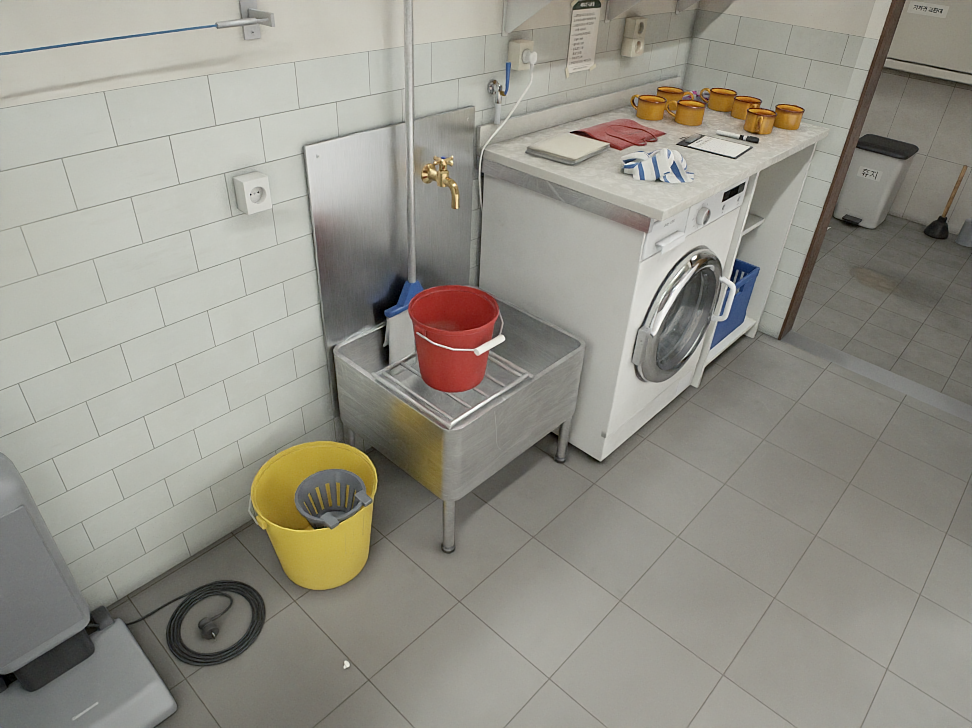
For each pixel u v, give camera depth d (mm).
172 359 1490
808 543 1918
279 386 1764
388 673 1543
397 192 1765
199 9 1216
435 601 1709
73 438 1390
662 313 1880
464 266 2109
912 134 3854
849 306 3103
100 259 1278
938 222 3825
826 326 2941
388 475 2071
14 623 1224
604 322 1894
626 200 1652
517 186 1915
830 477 2149
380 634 1624
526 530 1916
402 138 1698
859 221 3865
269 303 1626
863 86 2232
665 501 2033
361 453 1750
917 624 1705
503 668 1567
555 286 1970
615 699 1515
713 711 1500
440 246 1984
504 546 1865
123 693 1394
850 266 3462
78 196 1199
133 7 1133
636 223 1658
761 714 1497
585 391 2060
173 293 1424
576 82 2152
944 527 1988
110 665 1437
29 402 1289
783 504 2042
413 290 1902
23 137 1094
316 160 1535
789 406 2451
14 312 1200
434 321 1723
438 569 1791
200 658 1542
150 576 1706
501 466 1813
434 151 1800
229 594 1693
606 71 2248
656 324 1889
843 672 1588
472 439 1636
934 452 2272
